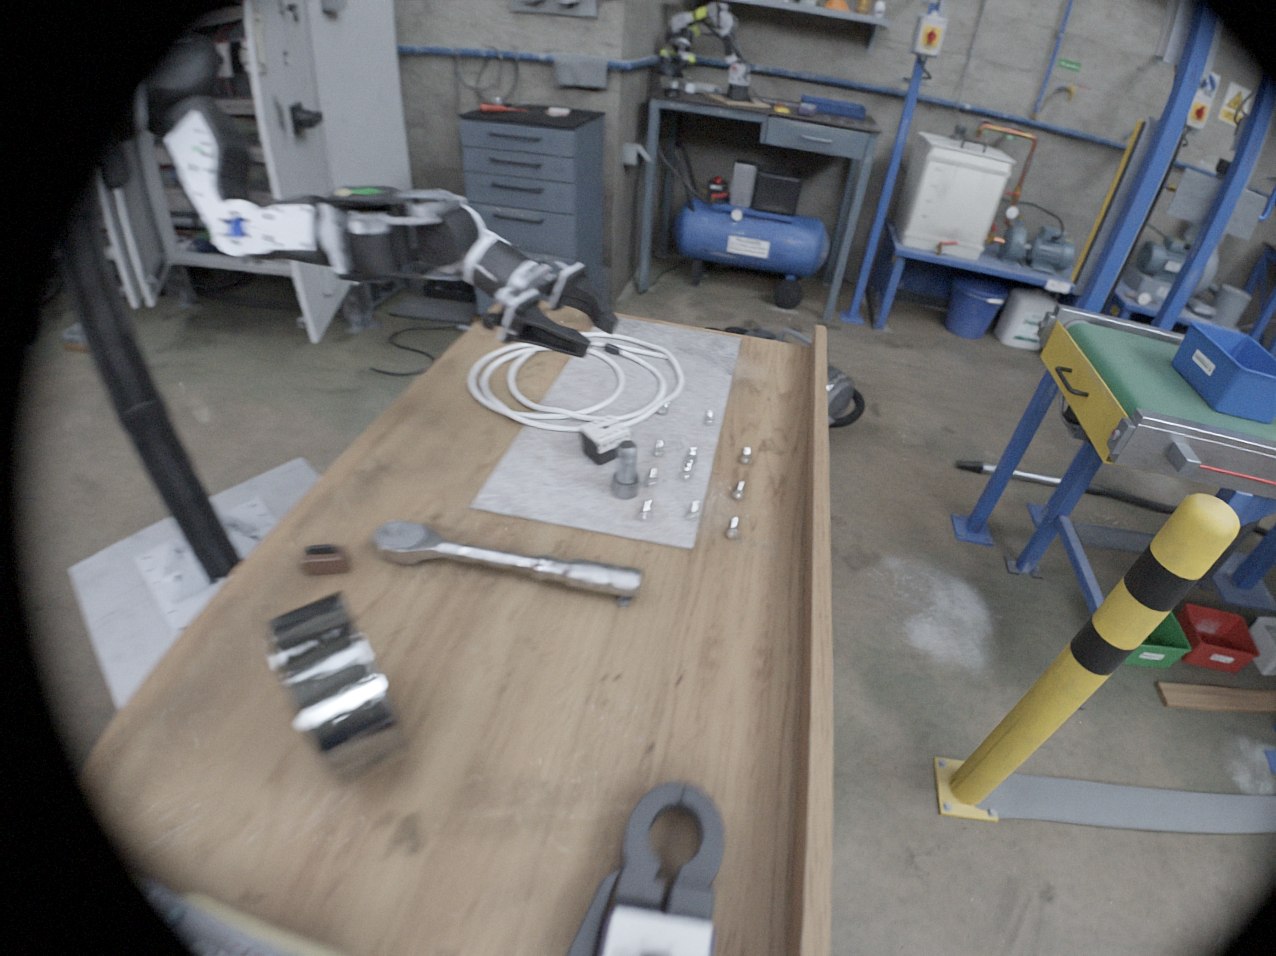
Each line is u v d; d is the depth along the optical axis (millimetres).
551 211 2186
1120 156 2822
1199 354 1086
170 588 839
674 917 338
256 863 349
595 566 545
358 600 521
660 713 477
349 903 343
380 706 351
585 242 2380
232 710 425
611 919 332
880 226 2786
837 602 1632
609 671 500
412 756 424
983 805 1223
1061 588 1771
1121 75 2586
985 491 1827
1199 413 1021
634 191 2876
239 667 453
